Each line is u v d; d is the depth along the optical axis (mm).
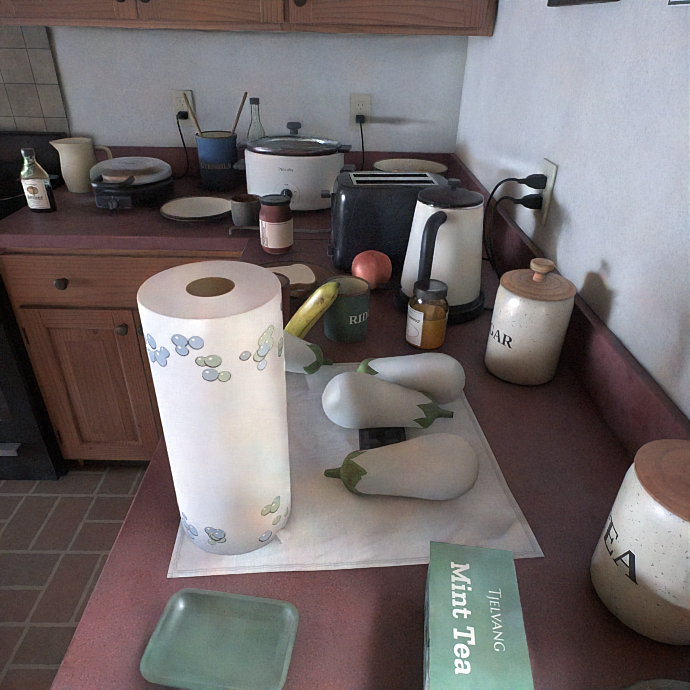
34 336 1548
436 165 1781
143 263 1433
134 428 1738
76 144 1629
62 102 1786
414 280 1000
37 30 1678
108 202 1492
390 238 1152
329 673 457
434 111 1814
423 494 596
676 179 641
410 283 1011
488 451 700
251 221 1404
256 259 1256
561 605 516
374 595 521
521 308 770
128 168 1540
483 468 673
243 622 488
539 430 740
